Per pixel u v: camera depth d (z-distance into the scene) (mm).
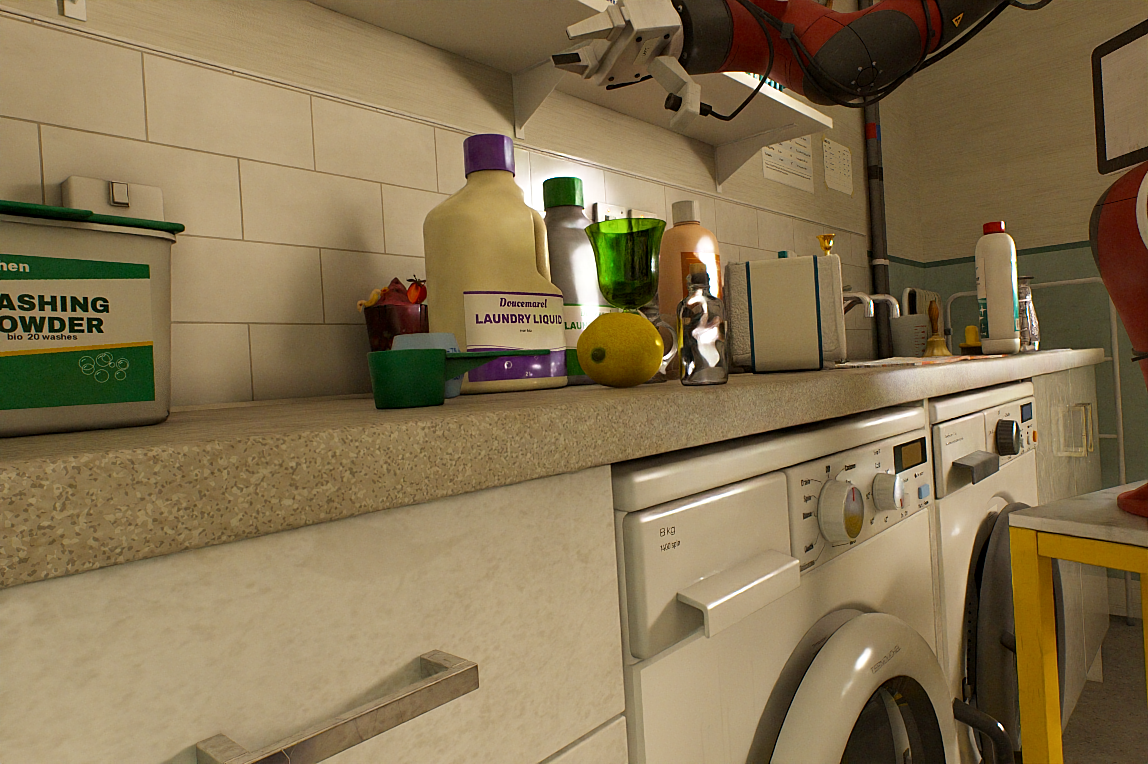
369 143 1030
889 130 2631
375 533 338
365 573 333
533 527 412
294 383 934
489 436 365
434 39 1109
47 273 405
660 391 522
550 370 836
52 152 753
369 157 1029
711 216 1694
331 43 1004
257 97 914
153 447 255
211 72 874
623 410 444
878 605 783
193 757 277
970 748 1040
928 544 911
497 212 793
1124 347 2447
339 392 980
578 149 1374
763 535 593
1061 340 2564
